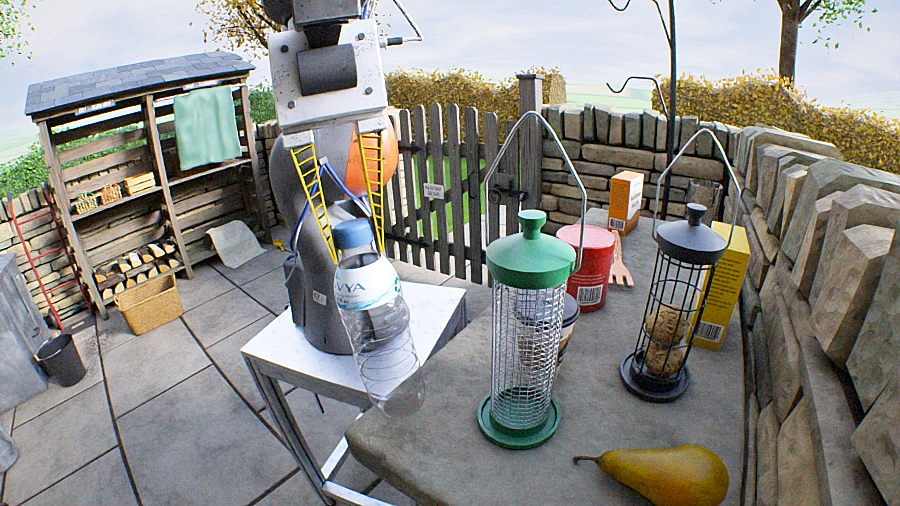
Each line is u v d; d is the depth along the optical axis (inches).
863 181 11.01
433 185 82.35
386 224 97.07
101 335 69.16
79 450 37.25
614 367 18.49
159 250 91.06
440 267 90.68
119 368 58.52
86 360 59.22
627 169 58.41
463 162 224.01
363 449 15.02
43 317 69.12
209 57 96.57
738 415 13.43
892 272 6.00
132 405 49.51
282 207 24.29
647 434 13.93
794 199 15.96
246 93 102.32
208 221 118.53
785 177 18.15
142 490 34.29
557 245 12.09
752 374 17.85
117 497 32.00
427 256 92.00
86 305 81.60
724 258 16.38
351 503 34.23
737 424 12.97
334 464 38.73
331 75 9.71
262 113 261.82
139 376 57.17
